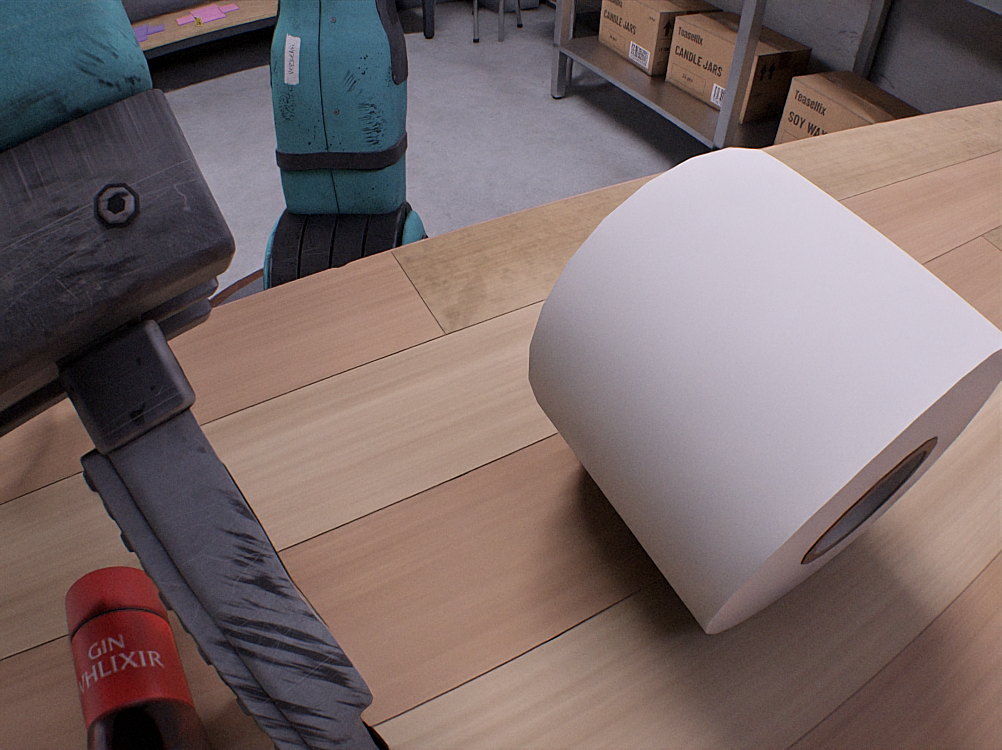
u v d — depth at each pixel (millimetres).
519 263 196
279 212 1764
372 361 167
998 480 144
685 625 121
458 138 2061
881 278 83
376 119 478
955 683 110
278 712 70
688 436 88
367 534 134
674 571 96
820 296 82
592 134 2103
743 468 81
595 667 116
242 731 104
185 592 67
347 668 75
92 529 130
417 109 2211
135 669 91
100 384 61
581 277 104
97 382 61
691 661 116
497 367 167
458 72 2451
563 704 111
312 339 172
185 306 78
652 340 93
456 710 110
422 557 131
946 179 251
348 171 503
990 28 1316
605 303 100
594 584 127
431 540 133
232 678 68
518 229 207
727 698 111
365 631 119
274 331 174
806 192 99
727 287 88
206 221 60
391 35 464
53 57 51
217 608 68
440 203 1795
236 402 157
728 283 89
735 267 89
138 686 89
